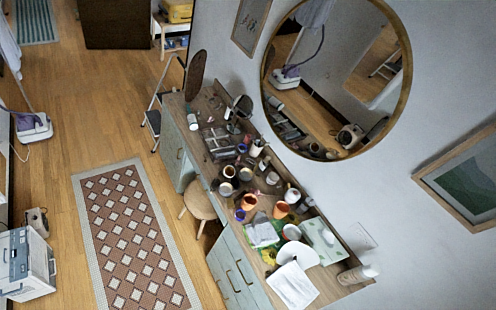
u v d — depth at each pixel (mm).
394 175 944
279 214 1301
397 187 944
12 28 4085
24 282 1459
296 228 1273
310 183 1343
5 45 1799
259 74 1518
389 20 821
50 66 3492
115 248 2010
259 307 1254
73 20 4345
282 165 1492
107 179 2403
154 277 1891
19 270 1424
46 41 3883
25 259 1462
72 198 2269
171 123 1900
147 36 3692
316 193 1320
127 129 2818
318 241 1213
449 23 714
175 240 2072
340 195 1186
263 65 1437
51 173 2422
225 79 1887
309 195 1370
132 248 2016
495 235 728
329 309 1433
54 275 1842
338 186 1184
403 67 816
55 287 1797
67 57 3645
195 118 1735
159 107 3065
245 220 1342
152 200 2285
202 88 2026
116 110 3001
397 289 1036
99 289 1827
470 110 715
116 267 1923
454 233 816
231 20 1649
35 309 1738
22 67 3451
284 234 1243
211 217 1744
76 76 3377
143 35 3676
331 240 1196
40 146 2619
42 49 3747
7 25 2000
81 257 1961
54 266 1785
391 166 946
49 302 1767
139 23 3537
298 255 1209
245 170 1527
